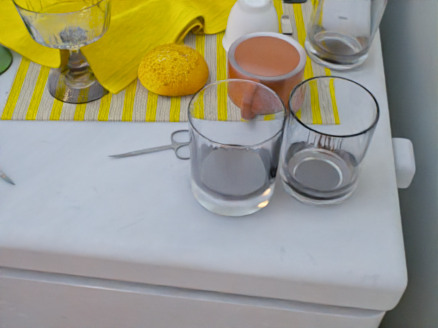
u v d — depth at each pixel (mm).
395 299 499
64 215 517
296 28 712
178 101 618
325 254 496
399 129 992
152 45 669
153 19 672
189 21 661
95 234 504
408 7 1018
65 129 590
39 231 505
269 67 579
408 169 601
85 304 571
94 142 578
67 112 602
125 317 582
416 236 827
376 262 492
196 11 668
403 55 1018
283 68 578
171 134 585
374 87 646
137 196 534
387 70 1138
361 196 540
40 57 656
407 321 828
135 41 662
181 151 573
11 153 566
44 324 617
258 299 538
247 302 536
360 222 520
